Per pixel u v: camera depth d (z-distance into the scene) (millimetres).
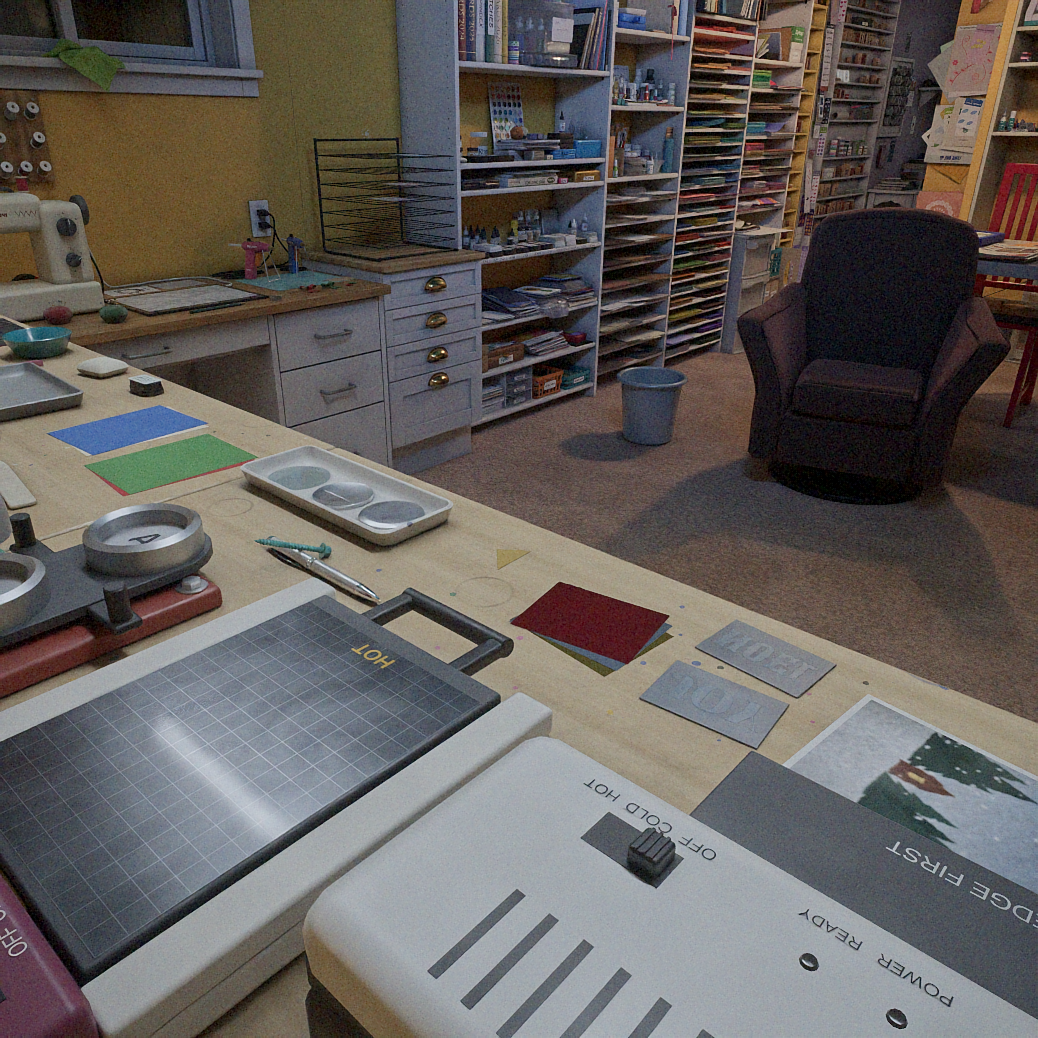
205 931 320
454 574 651
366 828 366
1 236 2301
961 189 5016
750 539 2720
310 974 292
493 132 3458
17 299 2076
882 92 6011
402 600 538
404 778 394
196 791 382
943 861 346
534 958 257
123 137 2455
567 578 647
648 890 280
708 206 4442
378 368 2742
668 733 486
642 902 276
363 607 606
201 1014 314
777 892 280
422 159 3130
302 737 416
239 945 318
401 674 464
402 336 2872
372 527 705
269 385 2496
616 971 254
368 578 644
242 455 872
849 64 5507
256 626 506
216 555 675
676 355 4546
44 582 547
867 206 6386
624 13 3497
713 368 4581
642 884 282
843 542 2708
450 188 3082
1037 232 4834
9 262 2333
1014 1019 243
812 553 2637
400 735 418
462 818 308
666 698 512
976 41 4728
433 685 455
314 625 507
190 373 2788
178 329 2179
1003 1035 238
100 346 2071
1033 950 310
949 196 5067
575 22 3395
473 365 3173
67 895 332
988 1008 245
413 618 594
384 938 263
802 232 5840
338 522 713
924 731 490
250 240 2655
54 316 2077
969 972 301
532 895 278
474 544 697
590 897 277
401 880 283
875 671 543
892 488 3038
